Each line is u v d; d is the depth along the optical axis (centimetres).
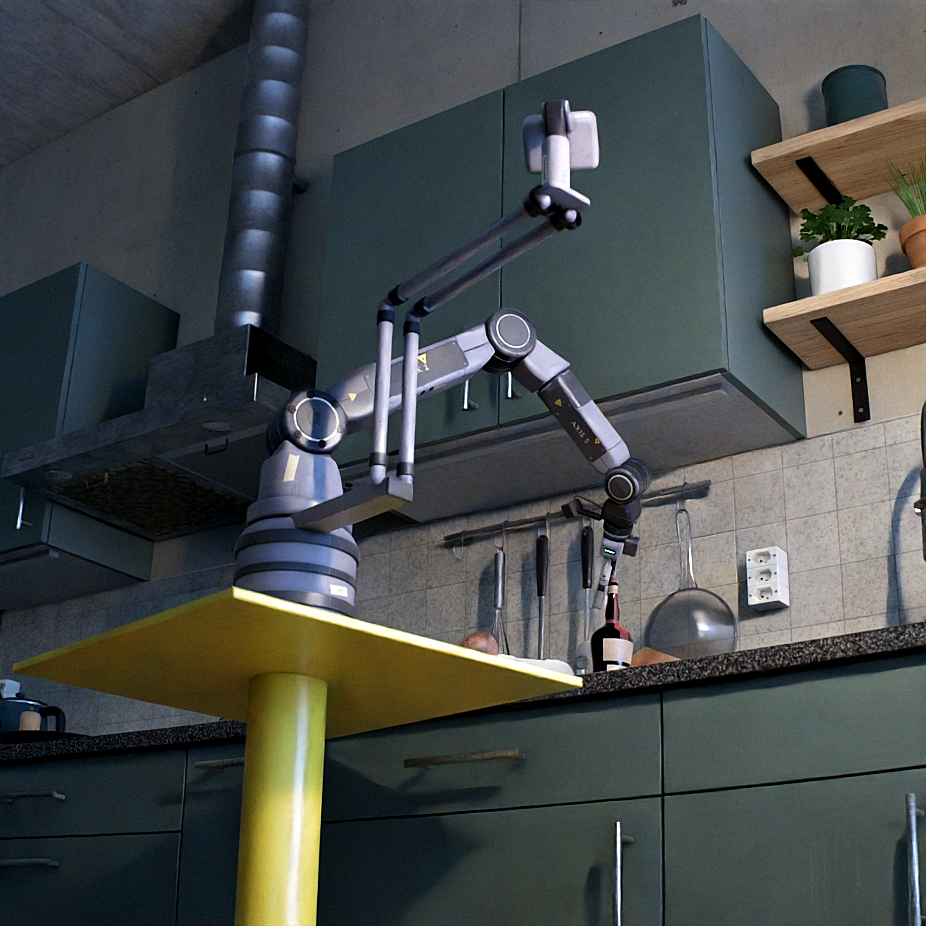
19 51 410.1
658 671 192.7
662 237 251.1
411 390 183.1
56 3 389.9
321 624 161.0
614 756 194.5
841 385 260.8
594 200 263.0
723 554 262.7
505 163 279.5
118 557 345.9
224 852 229.6
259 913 171.2
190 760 240.8
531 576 286.1
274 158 350.0
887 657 177.8
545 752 201.1
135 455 303.3
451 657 173.0
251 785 178.5
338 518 182.7
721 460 269.5
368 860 212.5
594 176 265.0
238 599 153.0
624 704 196.4
